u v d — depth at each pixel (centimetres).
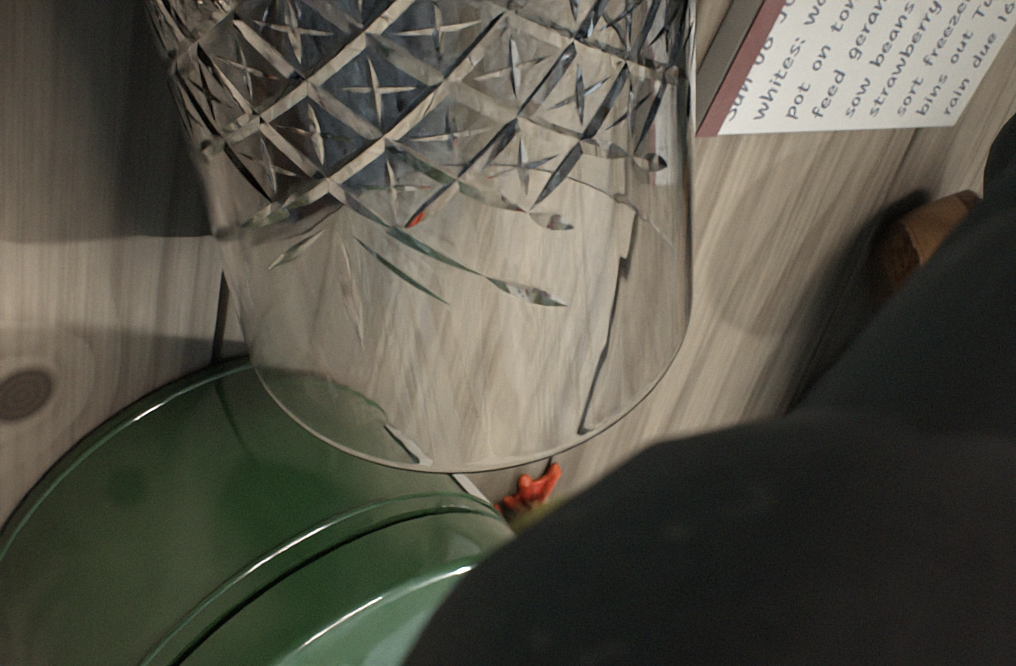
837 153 52.5
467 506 38.2
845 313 61.5
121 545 35.8
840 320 61.7
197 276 36.5
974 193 55.5
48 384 35.7
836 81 47.5
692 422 59.1
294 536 35.2
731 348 57.1
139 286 35.5
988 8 50.6
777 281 55.9
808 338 60.9
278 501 35.9
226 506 35.7
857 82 48.3
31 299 33.6
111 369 36.7
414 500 37.0
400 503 36.7
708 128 44.4
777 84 45.4
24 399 35.5
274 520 35.5
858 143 53.0
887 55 48.4
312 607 34.0
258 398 38.1
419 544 35.7
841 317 61.5
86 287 34.4
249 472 36.4
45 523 36.9
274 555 34.9
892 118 51.3
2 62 29.3
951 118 54.1
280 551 34.9
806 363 62.4
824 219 55.1
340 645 34.4
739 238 52.0
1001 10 51.3
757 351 58.7
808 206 53.6
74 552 36.3
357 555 35.0
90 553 36.1
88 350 35.8
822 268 57.6
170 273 35.8
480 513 38.8
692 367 56.1
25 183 31.5
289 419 37.8
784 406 63.7
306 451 37.1
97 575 35.8
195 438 37.0
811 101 47.3
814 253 56.3
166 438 37.0
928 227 54.7
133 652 34.7
